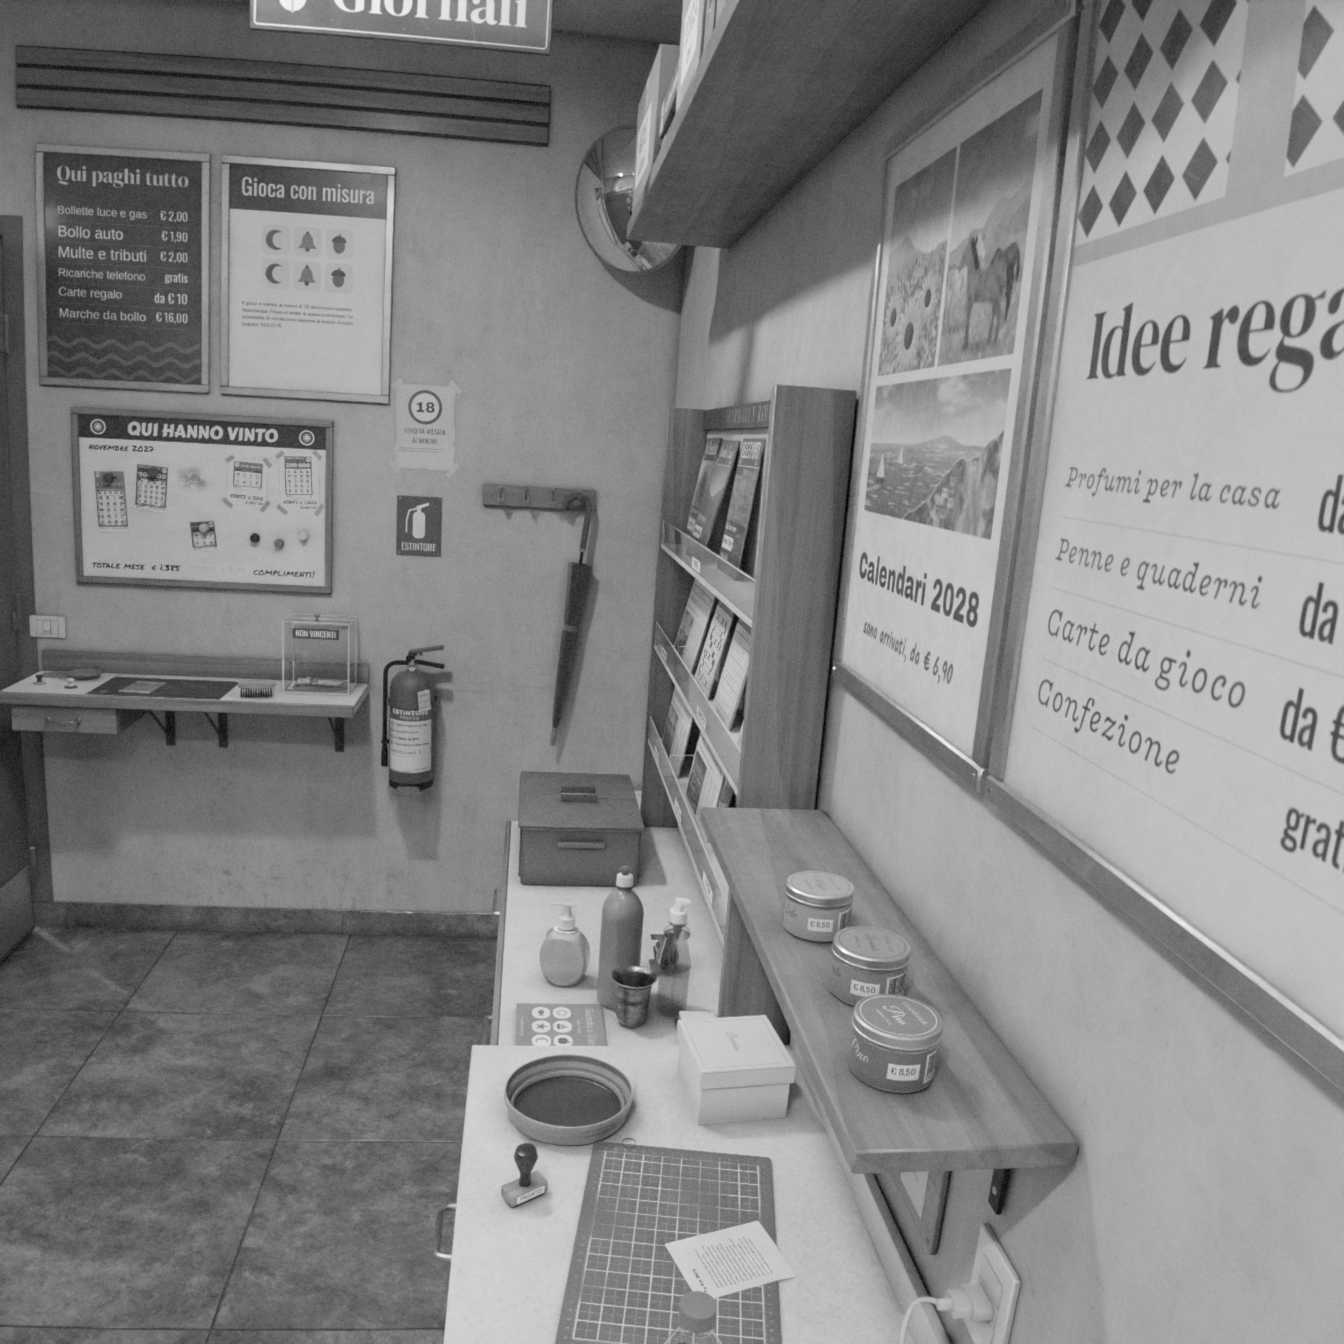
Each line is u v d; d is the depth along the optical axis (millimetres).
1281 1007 614
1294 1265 604
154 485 3476
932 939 1190
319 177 3336
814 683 1620
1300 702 621
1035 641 962
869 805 1429
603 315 3536
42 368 3357
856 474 1504
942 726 1171
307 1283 2270
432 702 3629
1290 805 625
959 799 1135
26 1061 2964
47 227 3273
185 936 3783
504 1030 1915
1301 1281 597
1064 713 904
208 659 3617
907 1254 1192
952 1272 1084
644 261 3317
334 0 1920
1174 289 762
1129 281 823
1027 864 974
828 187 1755
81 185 3258
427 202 3396
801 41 1274
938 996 1076
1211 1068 695
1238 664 679
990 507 1069
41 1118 2727
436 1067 3119
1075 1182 857
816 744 1642
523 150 3395
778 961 1130
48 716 3291
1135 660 799
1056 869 920
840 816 1557
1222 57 706
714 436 2659
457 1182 2635
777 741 1633
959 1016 1039
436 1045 3233
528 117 3359
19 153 3222
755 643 1596
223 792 3739
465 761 3814
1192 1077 715
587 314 3529
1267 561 655
